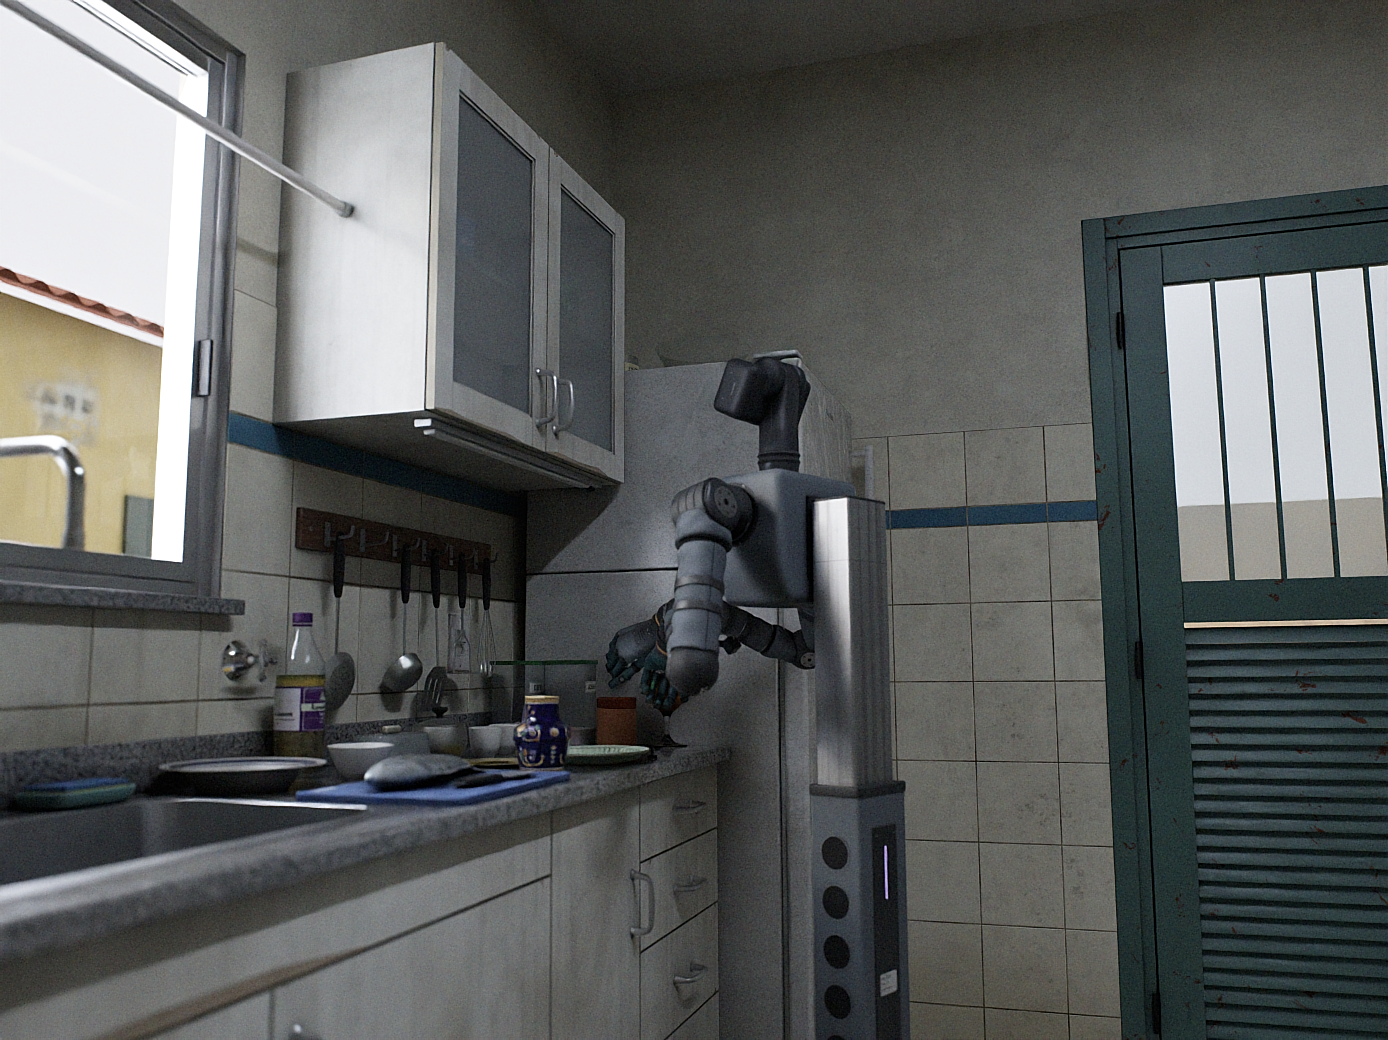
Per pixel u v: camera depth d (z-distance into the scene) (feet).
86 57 4.479
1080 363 9.470
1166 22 9.572
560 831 5.422
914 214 10.066
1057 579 9.316
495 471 7.687
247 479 5.906
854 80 10.391
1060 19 9.827
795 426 6.477
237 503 5.826
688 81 10.860
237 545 5.811
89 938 2.702
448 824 4.280
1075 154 9.684
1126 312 9.404
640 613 8.230
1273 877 8.610
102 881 2.944
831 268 10.249
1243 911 8.644
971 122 10.002
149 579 5.383
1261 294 9.097
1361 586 8.624
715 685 7.991
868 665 5.949
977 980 9.143
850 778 5.789
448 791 4.755
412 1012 4.160
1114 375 9.376
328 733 6.369
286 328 6.155
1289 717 8.728
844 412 9.599
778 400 6.476
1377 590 8.586
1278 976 8.546
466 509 8.061
